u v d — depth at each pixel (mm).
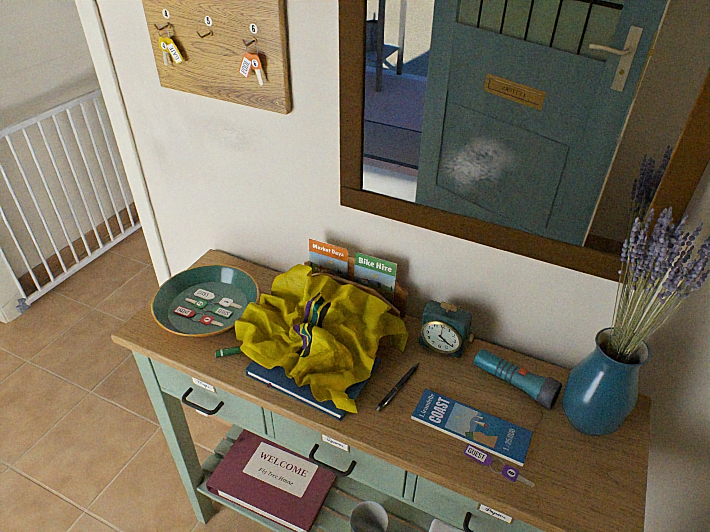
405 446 908
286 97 964
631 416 963
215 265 1217
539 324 1029
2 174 2006
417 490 960
